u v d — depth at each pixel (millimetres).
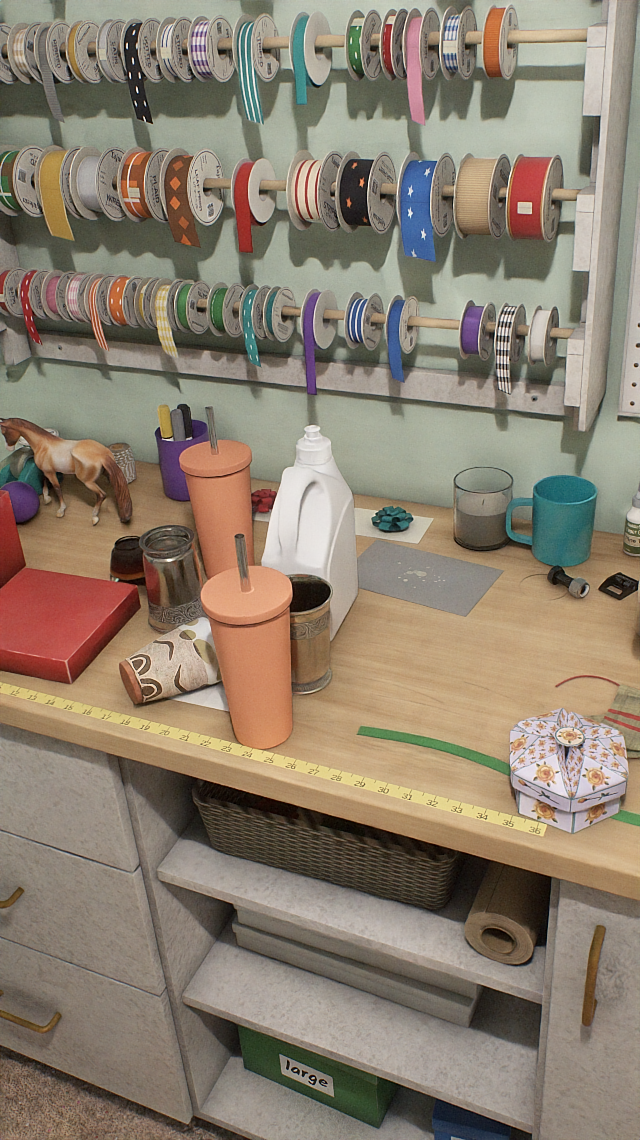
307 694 1185
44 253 1612
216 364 1561
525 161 1171
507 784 1044
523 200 1163
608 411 1368
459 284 1365
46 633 1261
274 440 1611
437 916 1259
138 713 1175
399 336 1316
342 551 1256
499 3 1181
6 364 1759
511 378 1392
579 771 967
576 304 1315
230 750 1112
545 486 1395
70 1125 1714
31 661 1231
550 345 1279
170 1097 1580
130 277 1489
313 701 1174
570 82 1192
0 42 1369
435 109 1267
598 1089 1152
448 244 1344
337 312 1370
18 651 1232
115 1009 1513
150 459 1733
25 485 1552
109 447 1652
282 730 1105
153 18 1284
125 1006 1496
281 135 1363
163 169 1337
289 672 1081
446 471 1513
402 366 1453
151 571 1267
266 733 1096
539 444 1432
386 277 1402
